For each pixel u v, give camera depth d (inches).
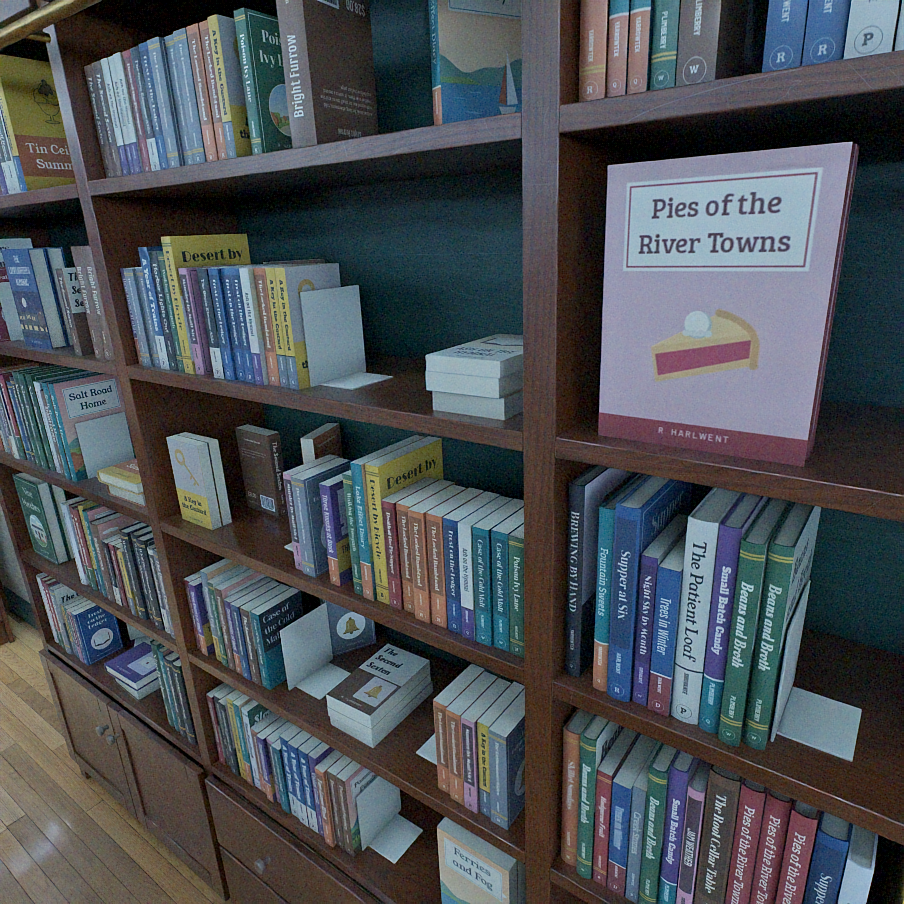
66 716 81.82
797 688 30.15
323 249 47.86
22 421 65.02
